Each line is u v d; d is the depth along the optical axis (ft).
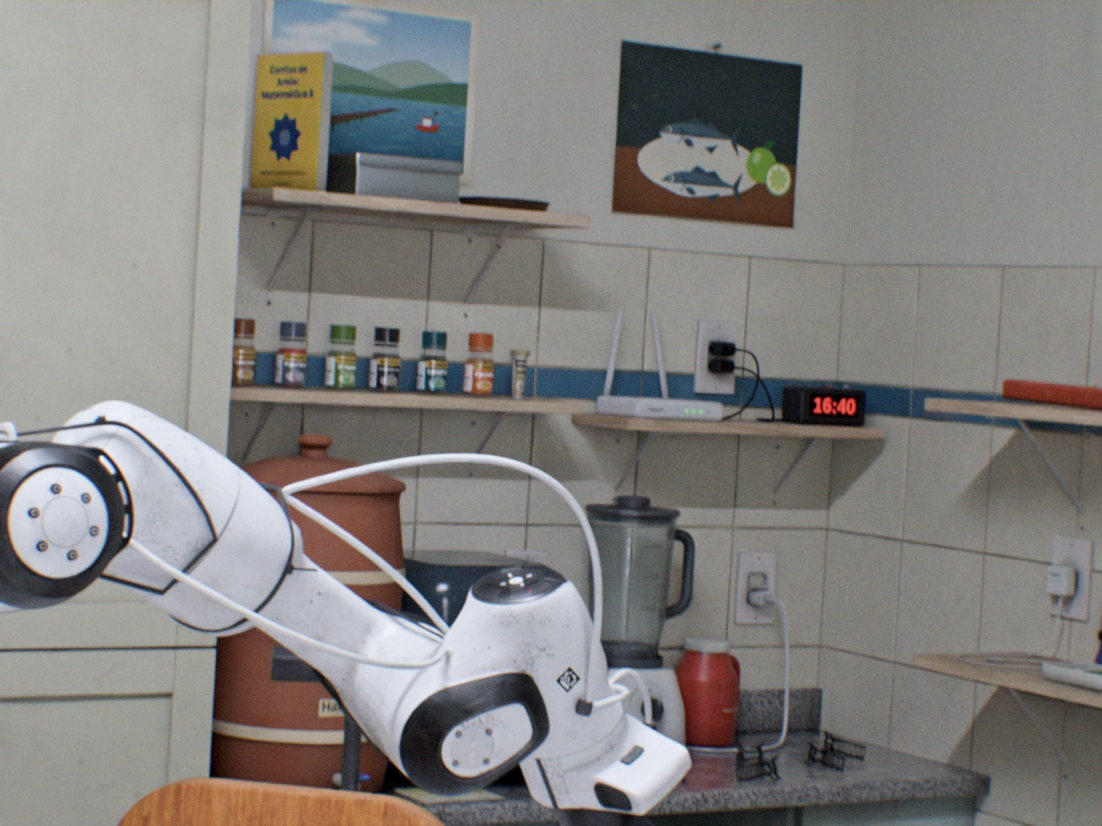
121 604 10.069
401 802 5.165
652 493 13.173
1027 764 12.376
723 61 13.237
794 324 13.601
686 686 12.944
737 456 13.458
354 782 8.189
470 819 10.996
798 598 13.729
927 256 13.173
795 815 12.150
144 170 10.036
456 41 12.378
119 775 10.136
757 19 13.361
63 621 9.943
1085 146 12.191
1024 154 12.561
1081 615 12.053
